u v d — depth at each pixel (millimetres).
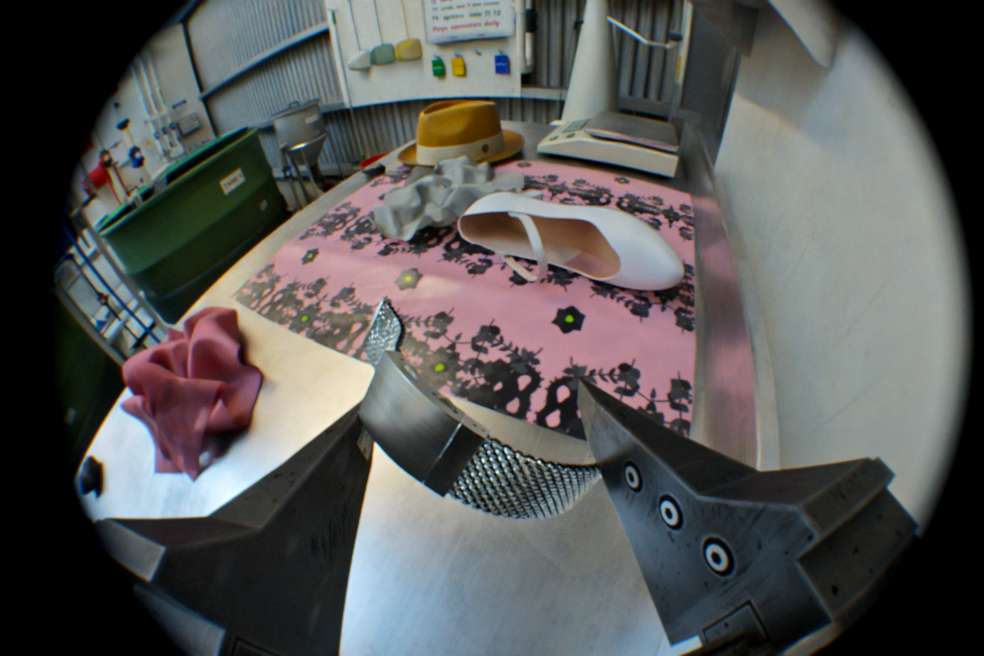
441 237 411
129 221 968
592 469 82
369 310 325
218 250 1549
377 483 209
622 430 72
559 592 159
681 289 336
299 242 429
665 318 308
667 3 1032
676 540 52
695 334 294
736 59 853
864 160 146
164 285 1365
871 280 148
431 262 373
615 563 169
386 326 108
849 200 176
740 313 214
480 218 389
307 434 233
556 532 187
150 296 1398
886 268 130
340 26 1499
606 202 462
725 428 187
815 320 224
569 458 222
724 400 204
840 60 141
